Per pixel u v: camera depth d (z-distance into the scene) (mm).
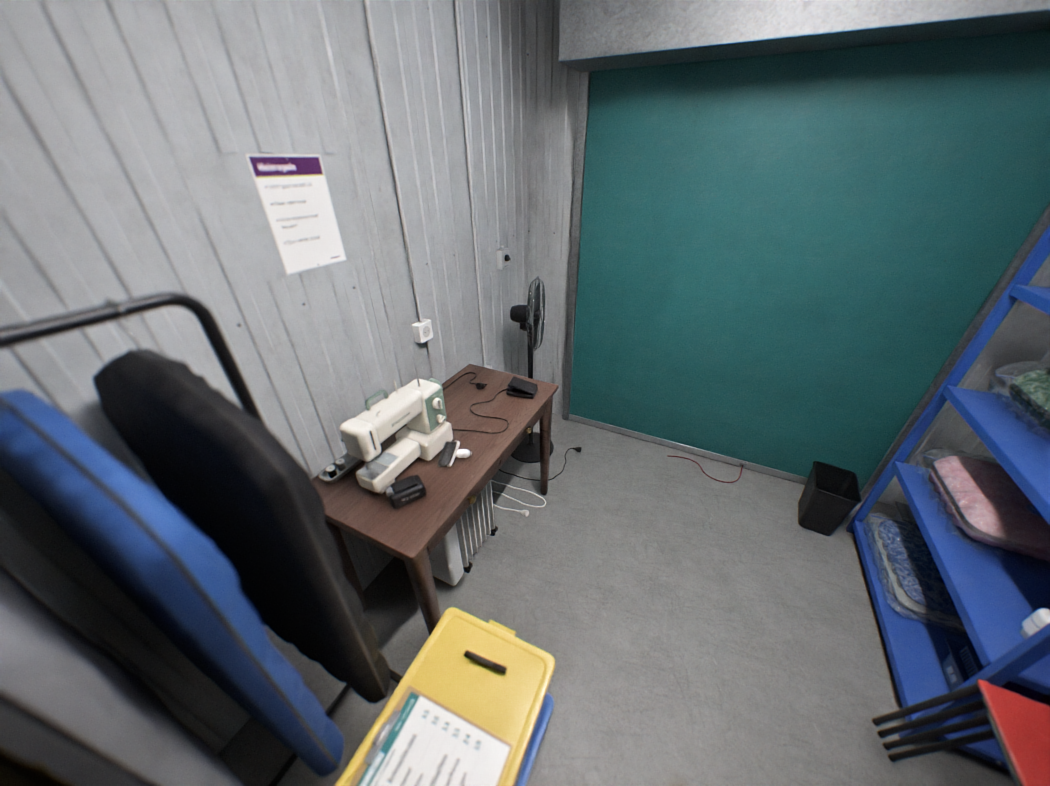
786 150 1667
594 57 1584
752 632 1632
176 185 866
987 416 1379
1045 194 1413
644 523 2120
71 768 458
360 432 1135
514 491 2325
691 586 1808
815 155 1634
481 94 1711
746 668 1517
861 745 1318
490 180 1932
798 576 1851
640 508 2211
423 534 1162
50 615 725
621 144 1929
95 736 466
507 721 972
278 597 916
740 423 2361
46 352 748
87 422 822
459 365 2060
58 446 492
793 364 2067
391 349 1588
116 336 833
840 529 2085
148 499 501
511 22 1782
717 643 1595
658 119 1813
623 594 1775
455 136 1635
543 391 1874
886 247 1676
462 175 1734
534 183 2241
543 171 2192
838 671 1508
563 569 1884
